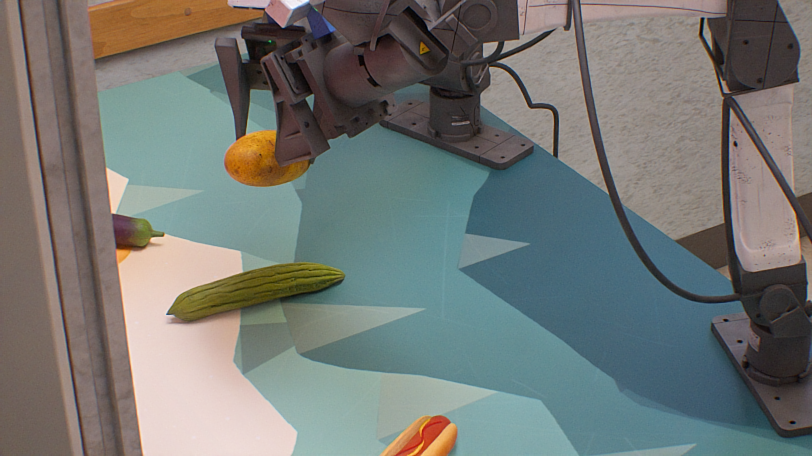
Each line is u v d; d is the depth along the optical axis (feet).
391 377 5.556
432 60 4.771
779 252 5.148
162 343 5.745
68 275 2.499
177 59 8.064
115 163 6.848
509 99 9.237
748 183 5.045
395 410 5.403
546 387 5.492
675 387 5.474
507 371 5.572
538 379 5.530
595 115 4.532
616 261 6.139
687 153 10.143
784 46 4.739
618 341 5.706
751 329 5.407
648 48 9.598
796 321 5.248
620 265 6.116
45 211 2.430
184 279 6.090
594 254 6.183
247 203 6.549
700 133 10.125
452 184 6.646
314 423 5.351
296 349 5.703
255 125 7.107
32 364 2.715
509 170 6.734
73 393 2.600
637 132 9.849
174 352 5.699
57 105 2.389
